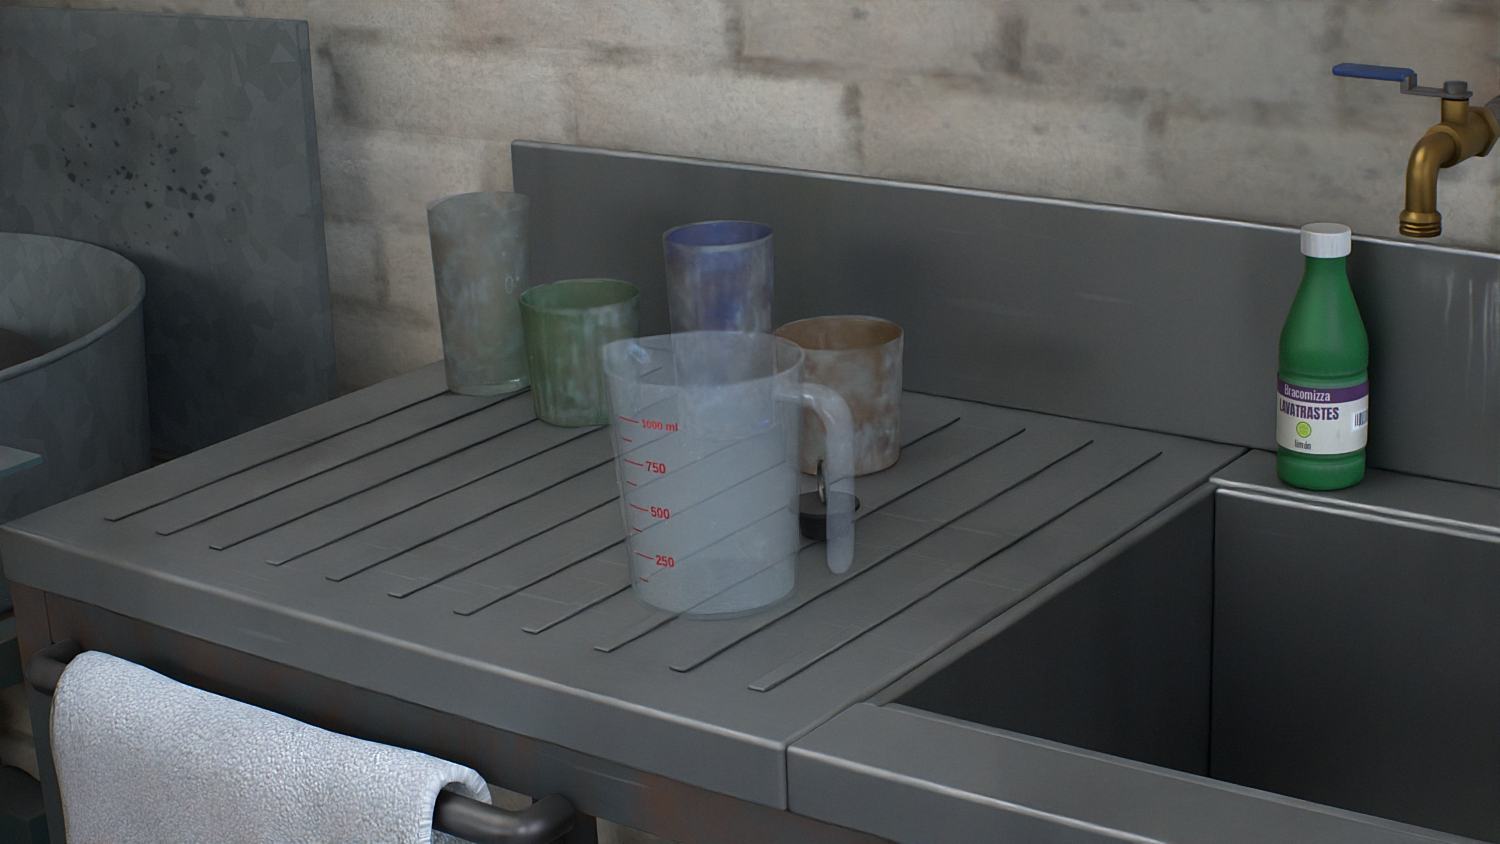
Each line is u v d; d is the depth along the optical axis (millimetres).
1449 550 1588
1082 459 1742
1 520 2009
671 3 2023
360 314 2340
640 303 2041
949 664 1425
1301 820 1207
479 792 1459
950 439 1796
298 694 1553
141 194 2358
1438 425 1656
